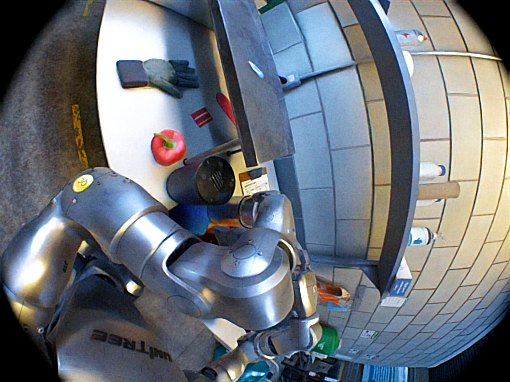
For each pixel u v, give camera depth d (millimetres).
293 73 534
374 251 666
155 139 233
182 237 95
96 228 66
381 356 882
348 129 554
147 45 211
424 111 340
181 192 244
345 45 399
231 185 272
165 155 248
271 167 778
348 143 577
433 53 197
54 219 51
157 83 249
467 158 269
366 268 645
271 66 321
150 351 98
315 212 791
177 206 326
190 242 127
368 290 756
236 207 339
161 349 120
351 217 687
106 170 95
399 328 672
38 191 276
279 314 69
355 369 2048
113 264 439
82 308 73
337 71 473
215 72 431
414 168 282
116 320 101
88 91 466
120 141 211
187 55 321
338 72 473
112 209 75
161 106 282
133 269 71
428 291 495
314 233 843
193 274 76
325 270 897
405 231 342
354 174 611
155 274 70
